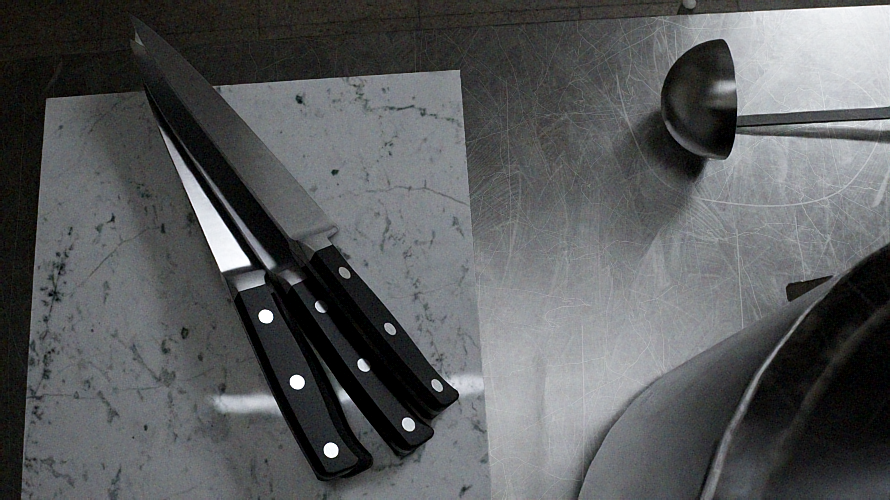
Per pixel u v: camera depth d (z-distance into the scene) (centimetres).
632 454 39.1
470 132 60.0
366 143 59.6
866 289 25.6
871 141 59.6
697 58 53.8
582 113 60.3
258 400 54.9
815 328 25.4
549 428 54.5
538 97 60.7
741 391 26.6
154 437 54.3
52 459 53.9
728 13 62.4
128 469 53.7
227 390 55.1
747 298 56.6
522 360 55.7
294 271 54.2
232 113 58.0
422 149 59.4
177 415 54.6
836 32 61.9
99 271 57.3
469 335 55.9
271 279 54.1
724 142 53.8
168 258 57.5
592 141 59.7
